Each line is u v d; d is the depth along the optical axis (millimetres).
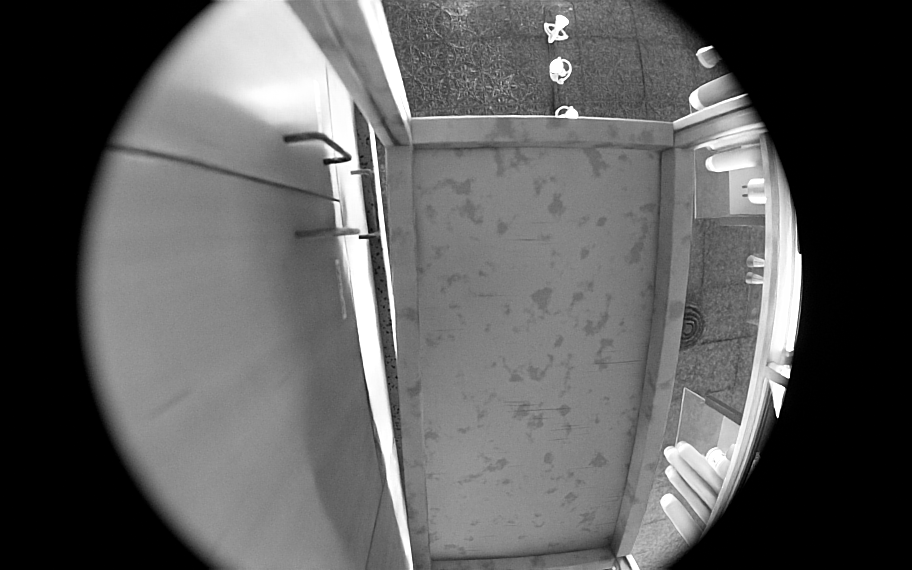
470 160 483
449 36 2564
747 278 1097
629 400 554
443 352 539
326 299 348
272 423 217
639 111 2655
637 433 557
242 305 198
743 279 2922
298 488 239
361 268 509
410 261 473
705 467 1326
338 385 360
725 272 2909
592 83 2621
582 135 439
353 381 416
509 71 2616
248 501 176
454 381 548
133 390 112
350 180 486
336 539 294
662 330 494
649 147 456
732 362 3090
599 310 524
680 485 1483
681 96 2618
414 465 536
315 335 310
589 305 522
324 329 335
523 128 438
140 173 123
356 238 494
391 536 520
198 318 158
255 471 189
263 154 235
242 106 206
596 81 2615
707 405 1456
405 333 493
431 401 555
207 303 166
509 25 2538
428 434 567
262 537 181
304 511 242
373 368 530
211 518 141
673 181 451
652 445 529
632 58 2567
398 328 492
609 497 594
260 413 205
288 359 252
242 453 179
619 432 566
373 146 570
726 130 334
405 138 410
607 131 437
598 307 523
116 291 109
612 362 540
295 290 276
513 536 612
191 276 155
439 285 518
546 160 482
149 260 128
